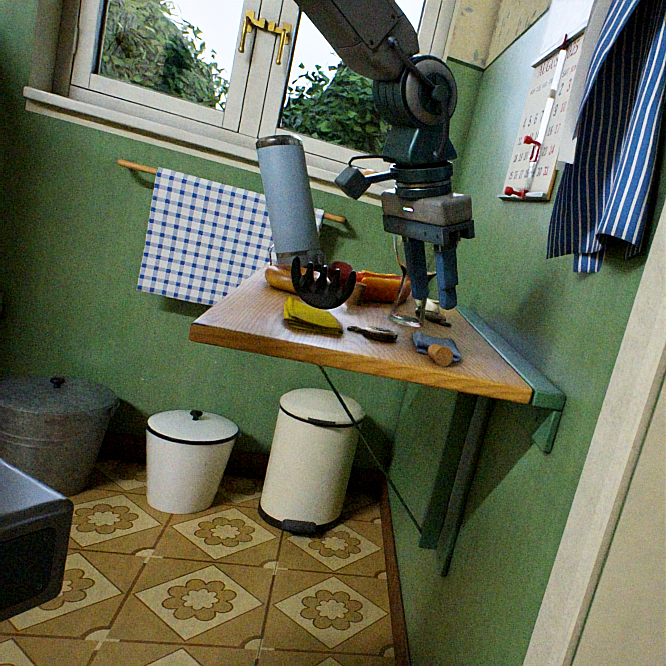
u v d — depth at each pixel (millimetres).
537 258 1001
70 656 1152
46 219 1698
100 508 1629
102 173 1704
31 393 1556
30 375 1782
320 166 1955
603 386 684
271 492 1761
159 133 1690
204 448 1654
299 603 1470
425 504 1418
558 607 642
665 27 639
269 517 1763
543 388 778
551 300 898
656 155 640
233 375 1919
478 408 1111
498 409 1035
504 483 930
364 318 924
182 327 1850
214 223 1723
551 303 896
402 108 601
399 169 639
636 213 629
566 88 1015
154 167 1731
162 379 1871
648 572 619
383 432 2083
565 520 706
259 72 1851
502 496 927
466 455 1124
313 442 1711
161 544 1549
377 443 2087
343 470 1796
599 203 752
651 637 640
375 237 1922
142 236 1765
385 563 1723
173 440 1616
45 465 1561
